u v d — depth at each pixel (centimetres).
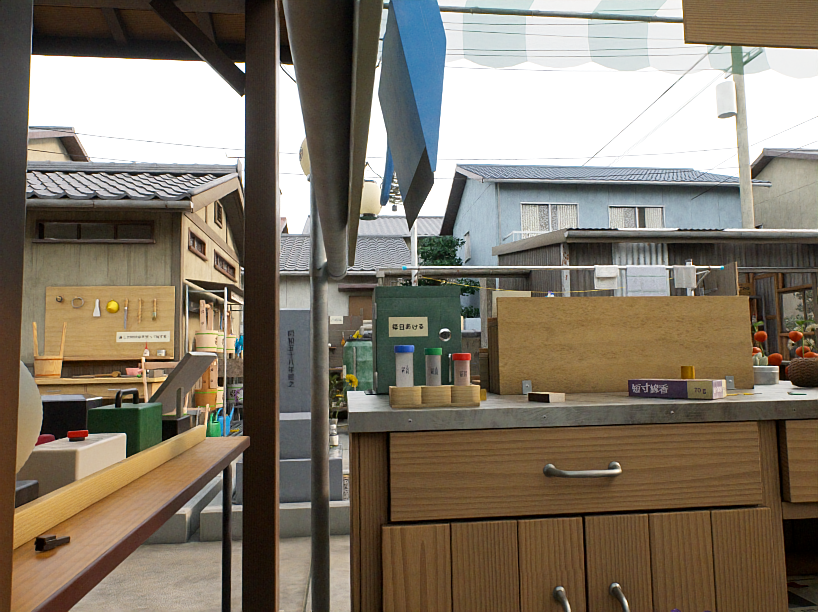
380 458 93.8
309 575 255.6
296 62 46.1
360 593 92.1
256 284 190.0
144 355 566.3
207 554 284.5
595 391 128.3
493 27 229.2
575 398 112.2
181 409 145.7
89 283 577.5
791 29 174.8
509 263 907.1
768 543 97.8
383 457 93.9
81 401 317.1
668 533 96.1
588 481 95.4
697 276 701.8
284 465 322.9
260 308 189.5
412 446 92.8
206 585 245.0
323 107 52.1
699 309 132.5
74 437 97.1
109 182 617.6
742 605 96.5
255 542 183.4
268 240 191.6
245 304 189.1
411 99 64.5
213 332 605.0
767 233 672.7
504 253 906.1
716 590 96.2
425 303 135.8
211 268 726.8
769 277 877.8
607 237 662.5
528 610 92.6
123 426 114.1
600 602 93.9
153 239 586.5
